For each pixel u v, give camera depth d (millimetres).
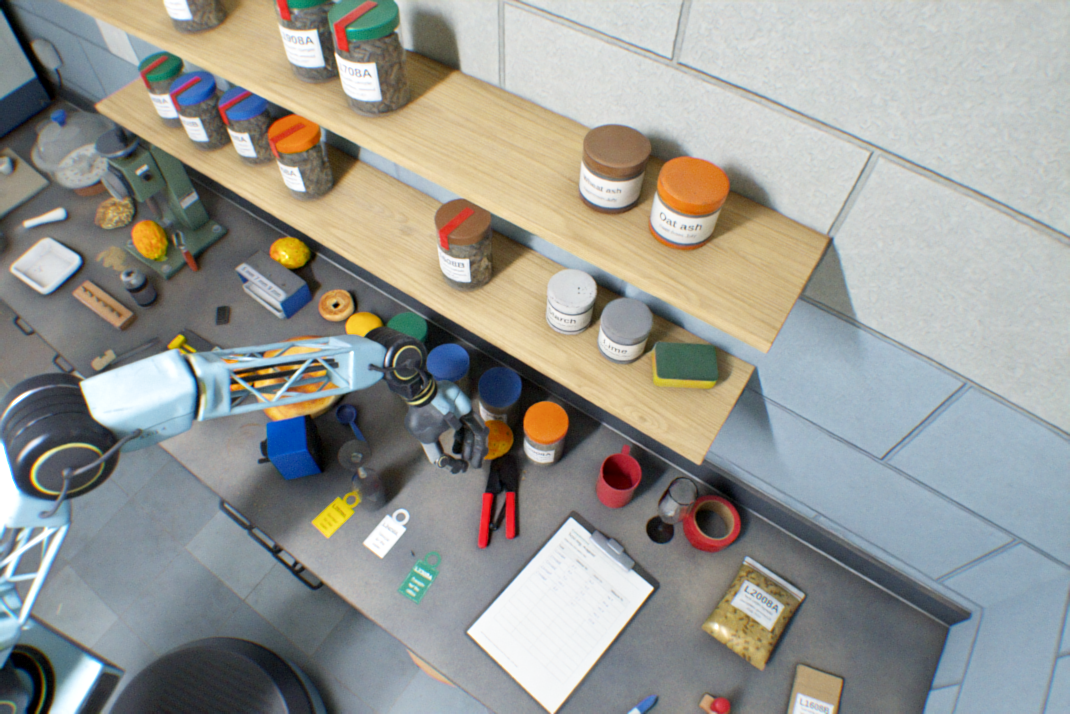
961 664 1083
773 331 687
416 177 1198
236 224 1717
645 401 977
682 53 719
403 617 1181
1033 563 960
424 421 1070
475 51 894
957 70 562
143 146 1450
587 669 1140
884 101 625
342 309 1536
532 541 1271
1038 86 527
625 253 741
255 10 1018
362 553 1244
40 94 1933
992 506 930
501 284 1094
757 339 682
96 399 694
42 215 1719
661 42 724
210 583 2041
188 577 2046
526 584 1220
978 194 632
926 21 549
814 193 749
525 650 1154
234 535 2135
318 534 1260
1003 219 633
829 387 964
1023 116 553
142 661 1889
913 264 736
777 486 1238
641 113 811
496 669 1138
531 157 828
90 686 916
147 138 1294
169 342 1478
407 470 1344
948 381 822
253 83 901
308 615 2005
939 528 1041
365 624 1999
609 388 987
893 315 804
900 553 1156
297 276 1534
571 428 1414
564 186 800
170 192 1556
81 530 2107
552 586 1220
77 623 1934
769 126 722
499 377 1325
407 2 897
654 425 955
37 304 1544
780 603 1181
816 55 633
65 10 1571
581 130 863
